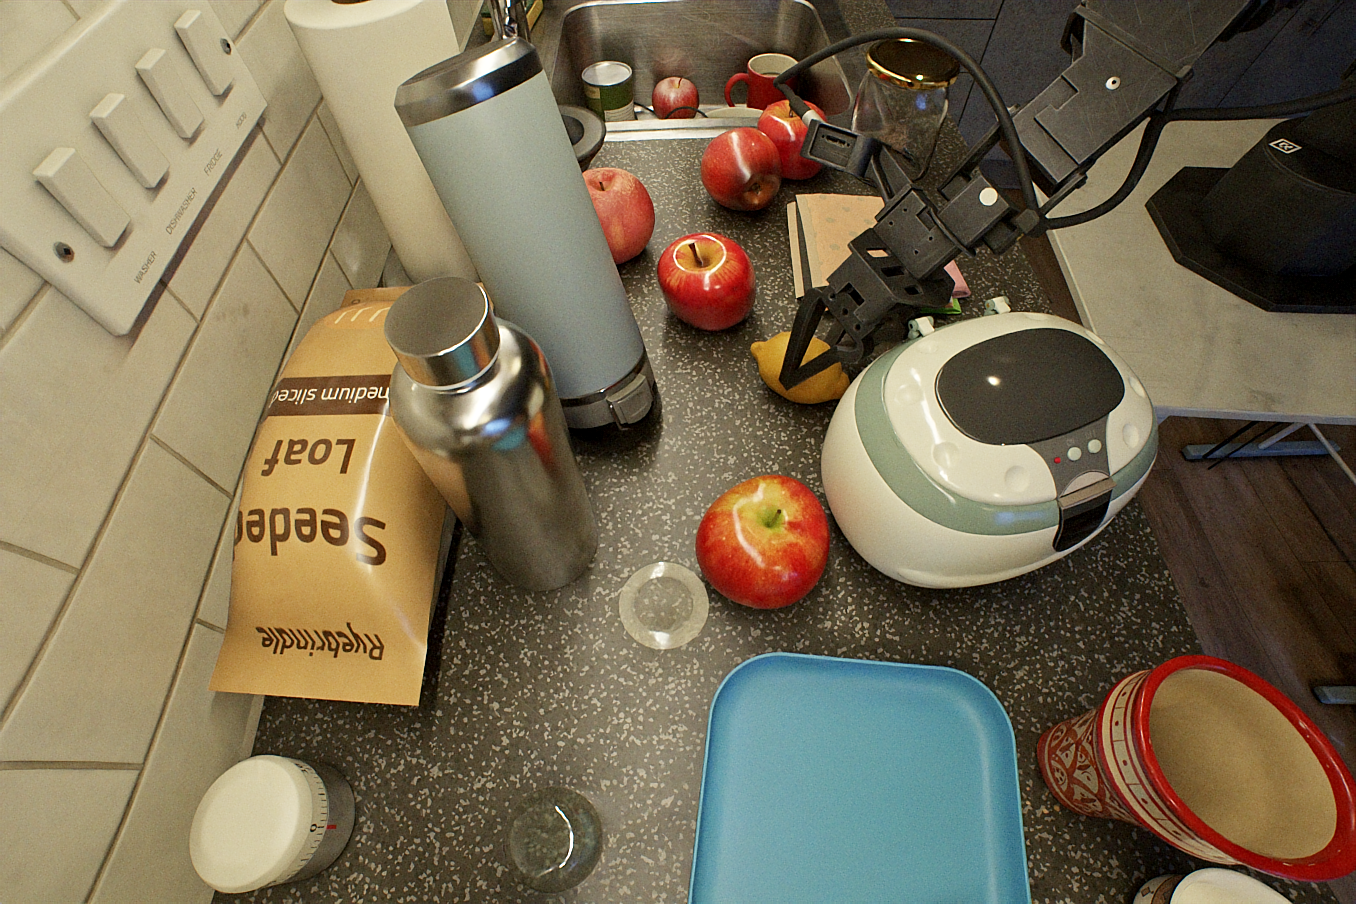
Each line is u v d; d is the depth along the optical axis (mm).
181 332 314
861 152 362
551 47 774
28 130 229
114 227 257
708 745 324
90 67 254
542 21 819
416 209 448
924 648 370
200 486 326
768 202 552
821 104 804
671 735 351
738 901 303
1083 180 312
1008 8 1463
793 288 528
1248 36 1529
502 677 370
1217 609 1250
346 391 338
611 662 374
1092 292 508
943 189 360
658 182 610
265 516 302
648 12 861
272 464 315
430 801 334
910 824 318
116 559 269
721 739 346
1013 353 313
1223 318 490
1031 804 321
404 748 349
